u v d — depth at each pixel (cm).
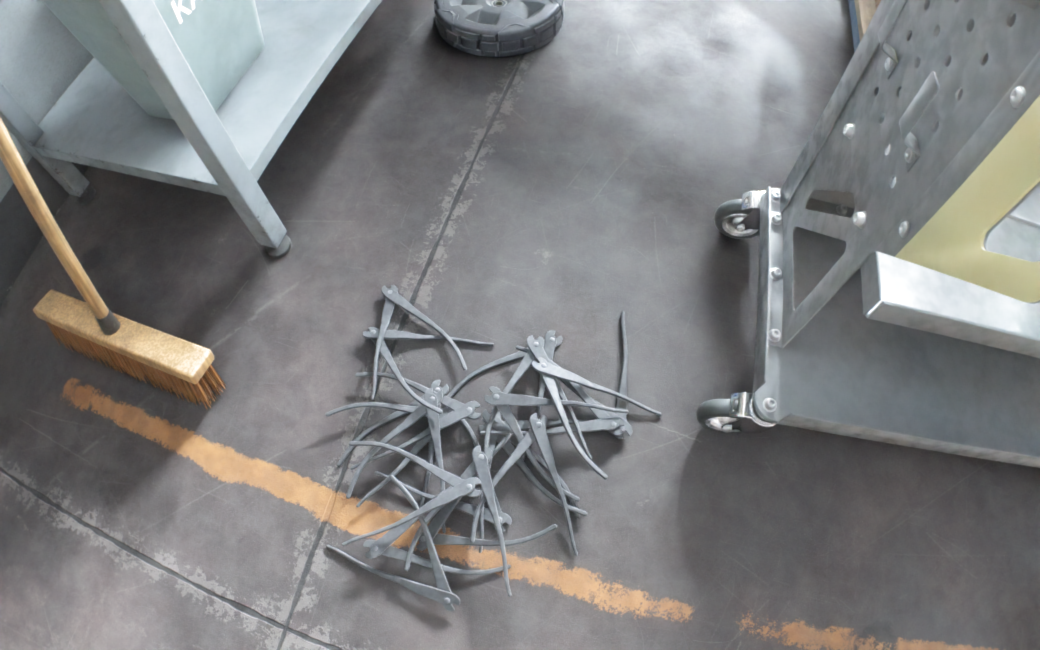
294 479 83.1
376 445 81.8
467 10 118.8
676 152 109.3
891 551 77.2
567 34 124.7
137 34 54.2
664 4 130.4
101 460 83.5
